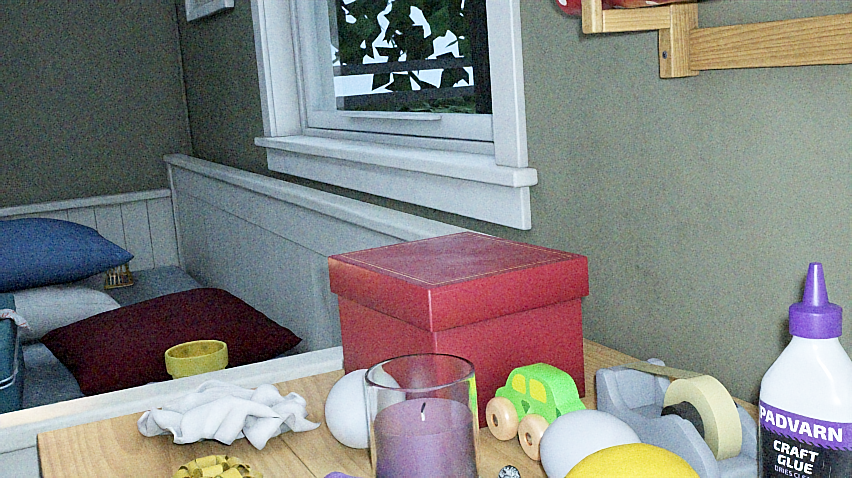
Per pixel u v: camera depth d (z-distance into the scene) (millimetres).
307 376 955
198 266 2678
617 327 978
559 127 1023
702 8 798
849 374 533
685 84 831
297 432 806
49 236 2078
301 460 749
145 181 2849
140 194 2791
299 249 1731
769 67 740
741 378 819
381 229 1290
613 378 735
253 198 1965
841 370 533
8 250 2010
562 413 692
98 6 2725
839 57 662
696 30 789
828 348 537
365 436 729
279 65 2004
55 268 2047
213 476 663
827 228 710
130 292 2494
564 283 804
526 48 1061
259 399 827
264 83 2013
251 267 2094
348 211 1404
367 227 1341
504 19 1071
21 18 2642
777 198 752
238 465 696
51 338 1811
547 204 1068
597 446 609
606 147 950
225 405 750
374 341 847
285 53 2006
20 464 895
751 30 733
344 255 896
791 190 737
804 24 685
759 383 800
